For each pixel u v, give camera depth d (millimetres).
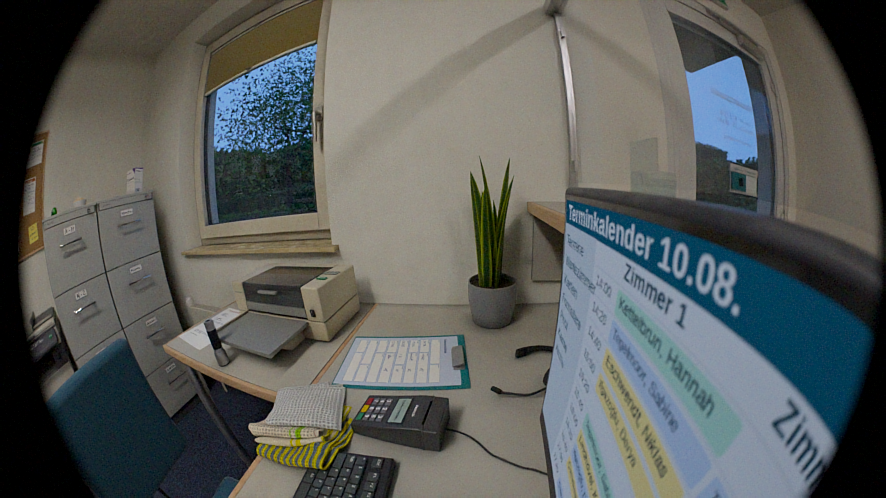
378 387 545
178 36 718
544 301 942
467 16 710
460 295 965
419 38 747
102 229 494
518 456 360
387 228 928
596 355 175
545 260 885
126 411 178
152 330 817
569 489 167
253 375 534
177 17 546
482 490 301
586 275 209
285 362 610
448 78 781
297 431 358
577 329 226
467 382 561
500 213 792
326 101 829
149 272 845
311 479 282
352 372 593
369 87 807
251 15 809
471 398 514
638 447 93
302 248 937
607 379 150
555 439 247
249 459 757
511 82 766
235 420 1033
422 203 896
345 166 886
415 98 808
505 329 784
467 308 937
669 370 86
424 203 895
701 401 60
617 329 146
